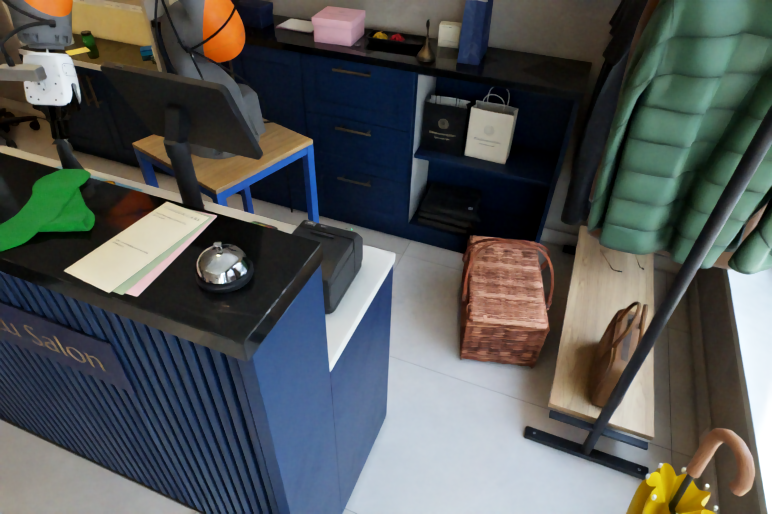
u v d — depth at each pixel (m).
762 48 1.005
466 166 2.166
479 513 1.566
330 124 2.252
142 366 0.980
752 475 0.790
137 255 0.803
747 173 0.970
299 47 2.063
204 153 1.628
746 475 0.792
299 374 0.902
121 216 0.883
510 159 2.207
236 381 0.855
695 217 1.212
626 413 1.630
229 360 0.818
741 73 1.041
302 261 0.805
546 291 2.302
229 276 0.735
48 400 1.337
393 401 1.857
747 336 1.532
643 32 1.089
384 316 1.387
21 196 0.922
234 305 0.731
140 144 1.697
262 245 0.832
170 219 0.875
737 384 1.622
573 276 2.110
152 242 0.828
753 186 1.116
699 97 1.053
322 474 1.219
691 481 0.932
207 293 0.748
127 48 2.715
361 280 1.236
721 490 1.536
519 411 1.836
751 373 1.430
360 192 2.437
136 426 1.208
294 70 2.152
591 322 1.920
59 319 0.976
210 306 0.728
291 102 2.266
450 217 2.374
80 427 1.382
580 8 1.895
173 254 0.810
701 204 1.189
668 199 1.220
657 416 1.832
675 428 1.797
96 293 0.747
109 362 0.999
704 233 1.079
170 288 0.754
